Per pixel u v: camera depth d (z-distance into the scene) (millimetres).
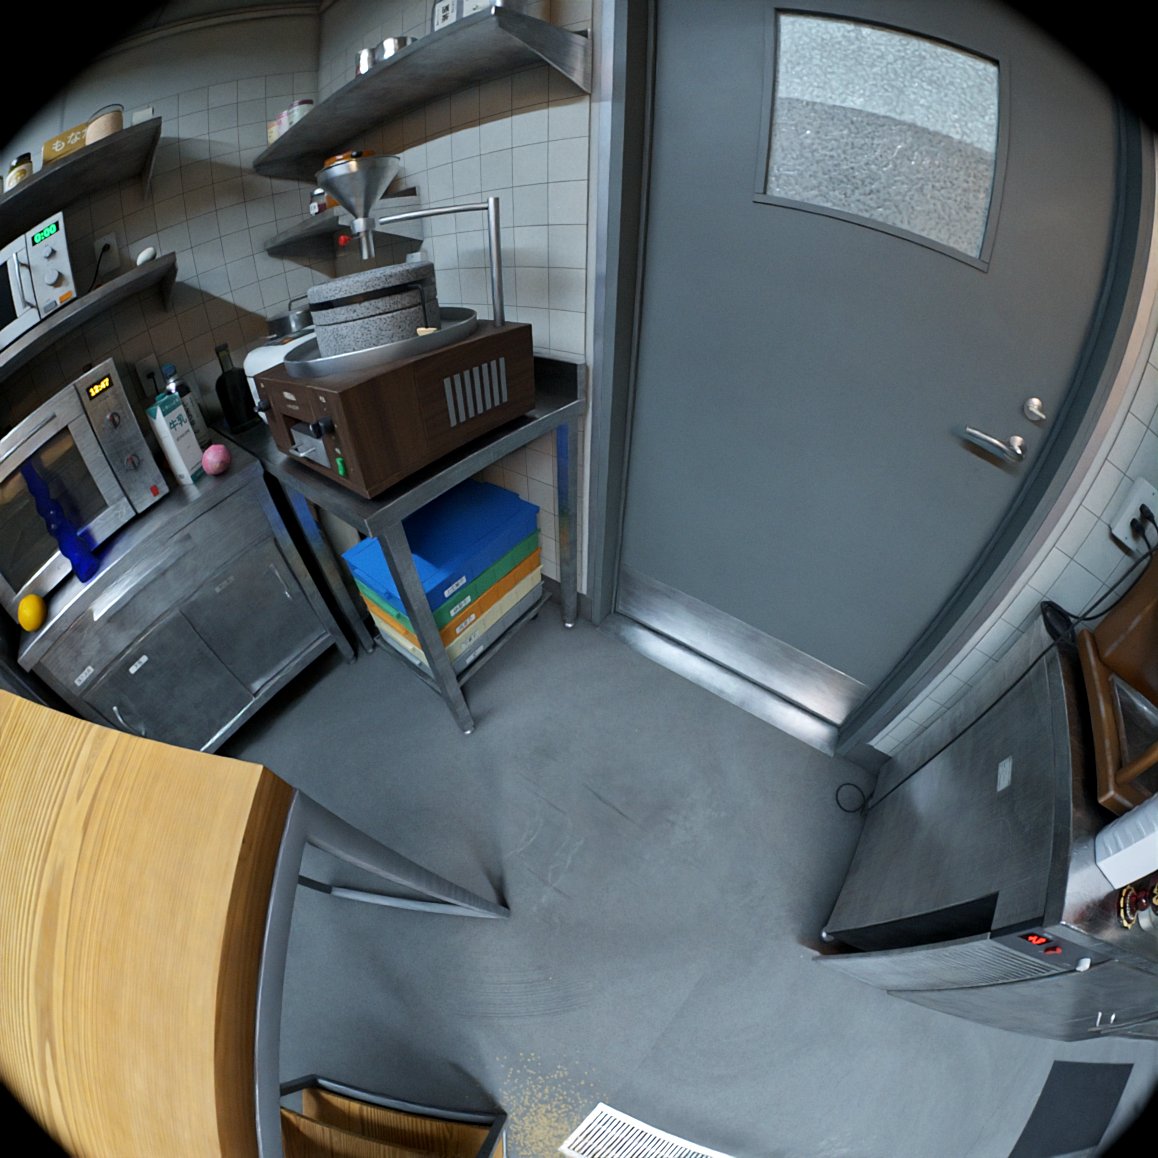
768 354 740
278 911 168
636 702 1336
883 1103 473
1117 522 370
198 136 381
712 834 1061
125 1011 73
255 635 1042
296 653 1199
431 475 710
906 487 729
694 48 325
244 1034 105
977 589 675
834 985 752
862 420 708
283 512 1451
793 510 933
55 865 107
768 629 1201
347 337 580
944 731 789
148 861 135
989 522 641
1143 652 320
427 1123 489
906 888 594
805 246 551
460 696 1105
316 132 534
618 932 894
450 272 905
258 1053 106
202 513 737
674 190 593
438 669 973
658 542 1251
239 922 137
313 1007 681
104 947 92
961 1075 447
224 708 998
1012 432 515
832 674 1147
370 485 629
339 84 512
